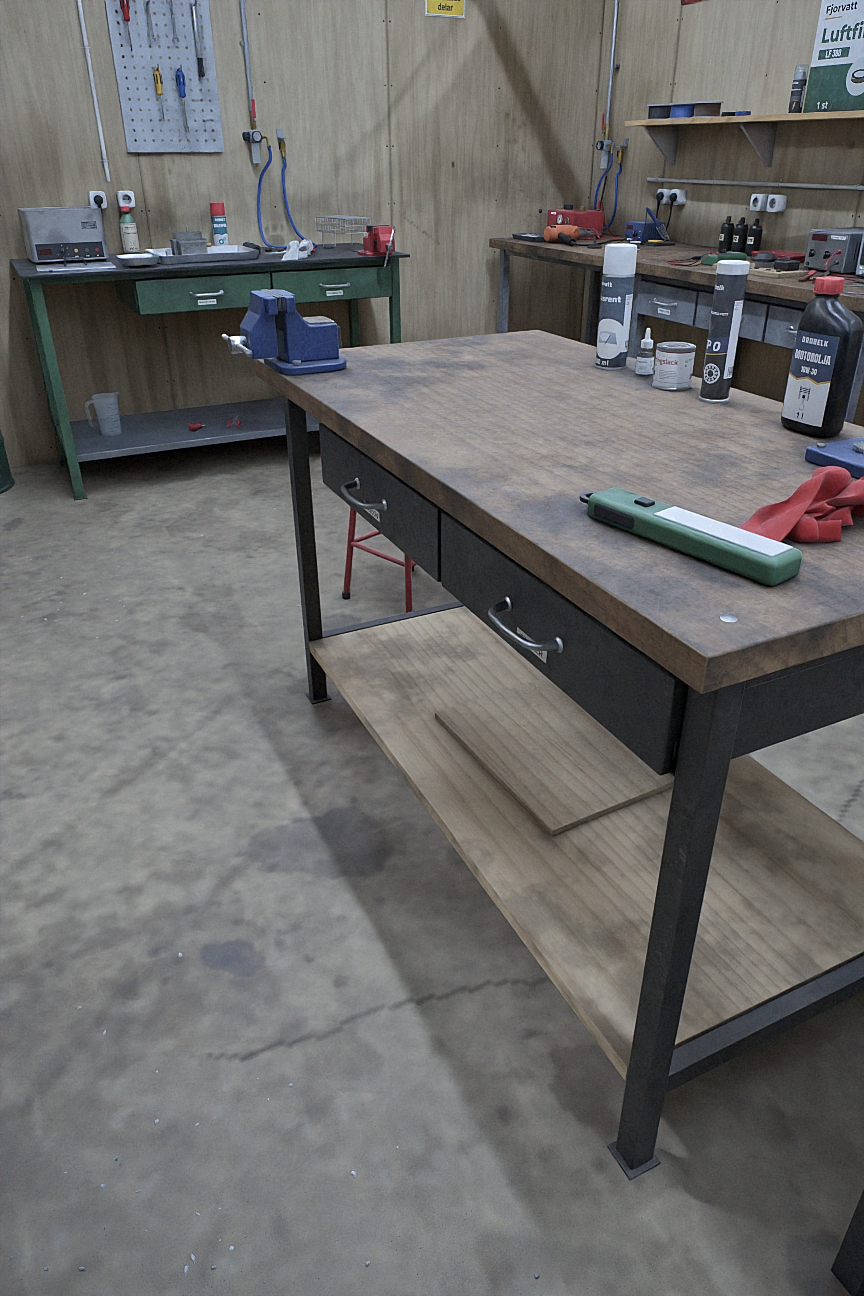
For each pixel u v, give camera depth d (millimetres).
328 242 4361
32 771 2127
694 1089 1402
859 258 3113
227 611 2860
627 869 1564
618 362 1846
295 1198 1258
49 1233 1219
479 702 2010
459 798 1736
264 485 3933
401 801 2023
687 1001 1321
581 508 1140
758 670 848
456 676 2138
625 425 1481
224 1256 1193
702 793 949
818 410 1390
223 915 1724
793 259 3504
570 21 4410
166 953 1643
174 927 1698
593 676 1057
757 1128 1345
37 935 1682
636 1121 1236
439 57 4215
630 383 1745
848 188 3440
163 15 3673
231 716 2330
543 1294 1152
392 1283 1164
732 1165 1297
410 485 1340
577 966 1379
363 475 1618
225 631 2742
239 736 2250
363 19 4003
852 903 1491
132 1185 1275
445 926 1698
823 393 1375
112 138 3781
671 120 3920
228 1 3750
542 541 1045
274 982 1585
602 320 1819
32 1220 1234
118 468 4152
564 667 1114
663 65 4185
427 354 2000
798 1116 1362
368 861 1853
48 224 3547
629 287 1779
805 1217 1233
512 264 4840
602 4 4443
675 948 1065
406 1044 1474
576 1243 1205
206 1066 1440
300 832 1933
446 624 2372
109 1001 1551
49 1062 1448
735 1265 1181
